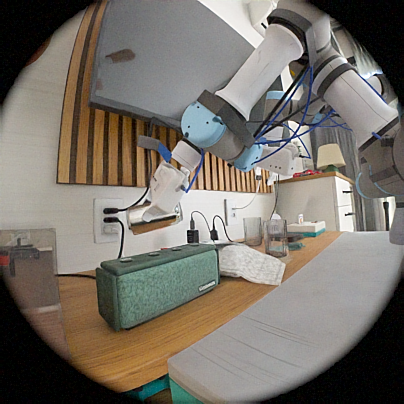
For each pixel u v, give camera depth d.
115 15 0.388
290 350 0.117
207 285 0.297
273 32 0.223
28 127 0.399
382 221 1.346
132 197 0.566
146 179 0.590
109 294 0.199
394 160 0.193
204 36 0.603
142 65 0.430
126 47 0.404
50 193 0.424
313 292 0.204
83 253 0.459
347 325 0.131
